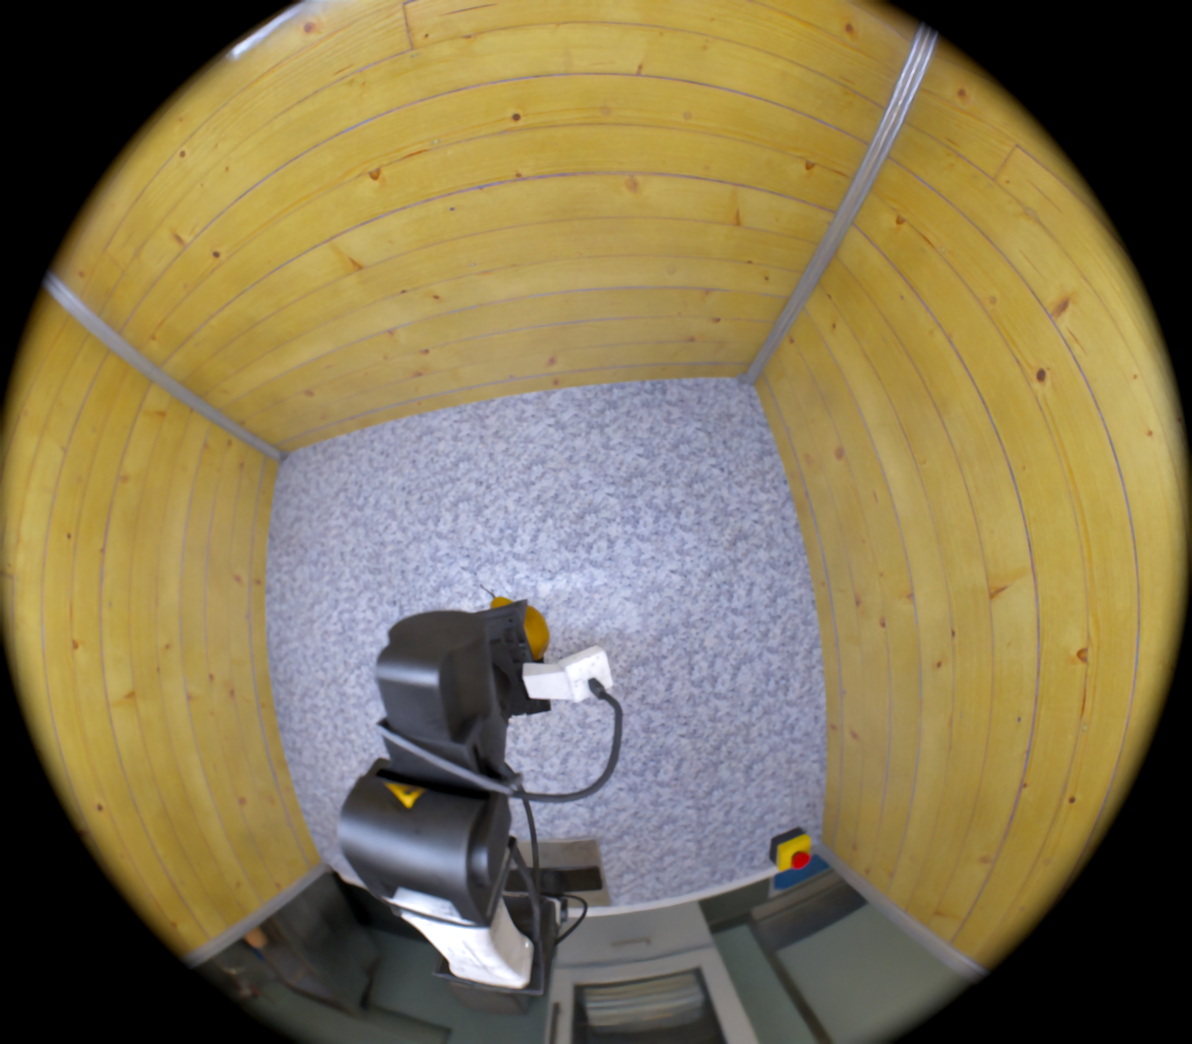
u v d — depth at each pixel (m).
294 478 0.616
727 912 0.908
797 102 0.115
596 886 0.392
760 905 0.903
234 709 0.361
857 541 0.426
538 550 0.576
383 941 0.632
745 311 0.477
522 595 0.556
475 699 0.156
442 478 0.610
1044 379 0.089
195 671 0.294
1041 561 0.120
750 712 0.501
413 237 0.280
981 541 0.202
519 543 0.579
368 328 0.397
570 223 0.311
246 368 0.351
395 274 0.324
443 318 0.426
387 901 0.078
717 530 0.584
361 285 0.320
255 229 0.159
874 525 0.385
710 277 0.408
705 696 0.511
